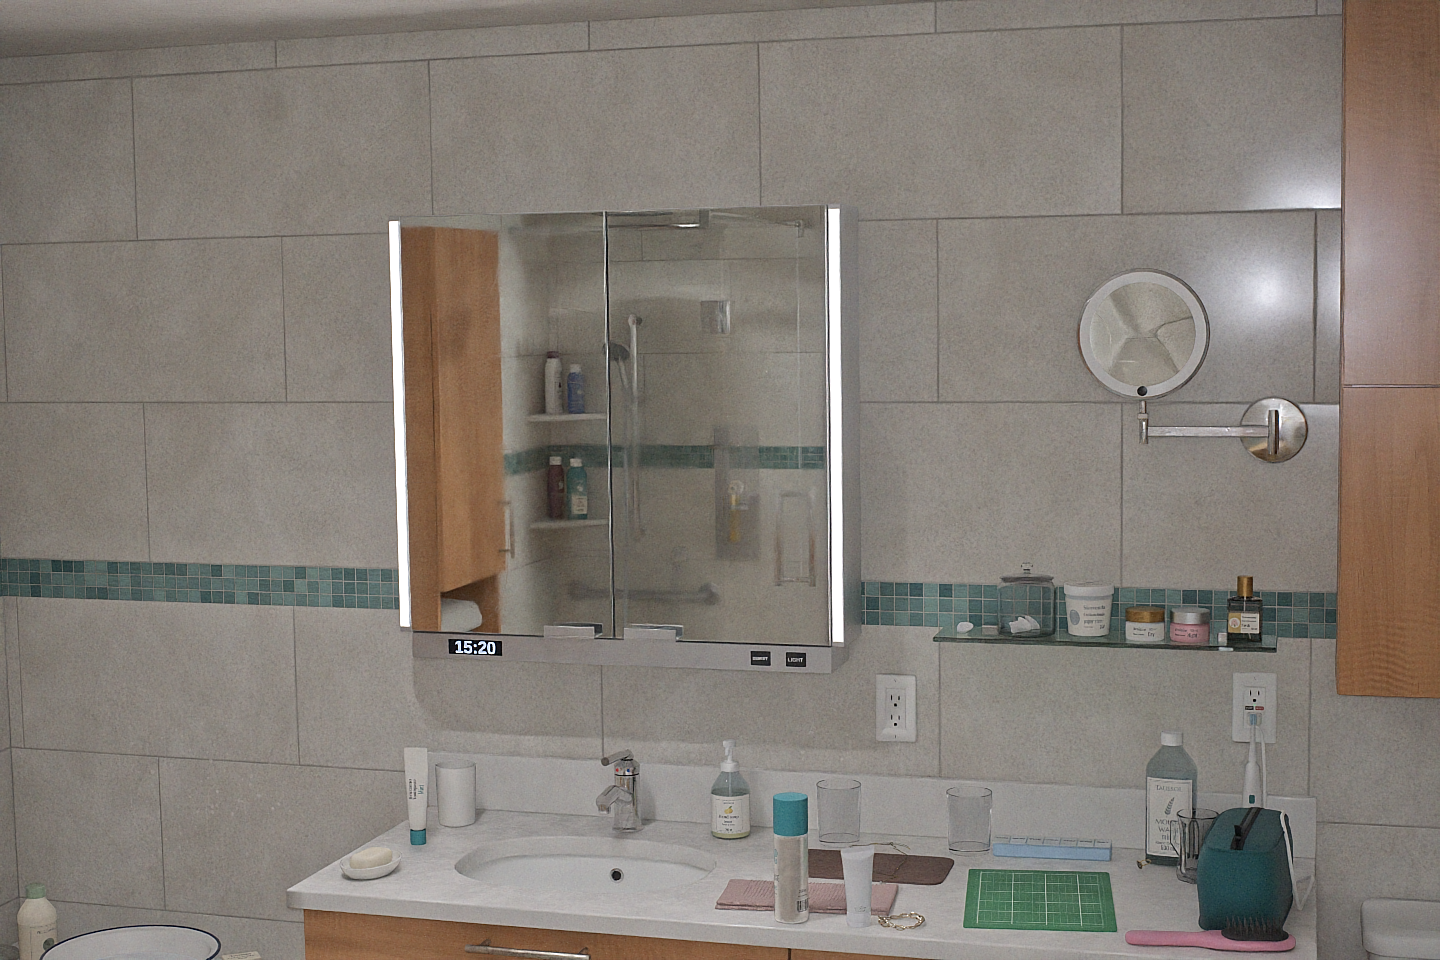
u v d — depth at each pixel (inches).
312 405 144.71
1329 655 126.26
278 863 148.91
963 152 129.92
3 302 151.36
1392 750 125.68
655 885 133.98
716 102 134.26
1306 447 125.53
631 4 128.89
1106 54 126.81
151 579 149.78
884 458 133.21
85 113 147.85
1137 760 130.28
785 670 130.87
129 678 151.10
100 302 148.90
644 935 117.30
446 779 137.54
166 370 147.83
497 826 138.10
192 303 146.72
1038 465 130.38
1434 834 125.40
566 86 137.12
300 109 142.89
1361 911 124.12
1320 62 123.21
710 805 137.86
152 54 145.85
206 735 149.66
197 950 139.31
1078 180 128.02
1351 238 116.48
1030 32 128.02
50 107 148.65
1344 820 126.89
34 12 127.01
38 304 150.44
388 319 142.41
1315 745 126.99
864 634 134.68
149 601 150.04
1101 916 115.66
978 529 131.87
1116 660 130.08
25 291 150.66
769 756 137.34
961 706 133.25
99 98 147.41
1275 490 126.30
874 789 134.47
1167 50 125.73
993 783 132.16
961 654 132.94
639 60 135.50
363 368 143.30
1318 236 124.18
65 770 153.47
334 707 146.40
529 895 121.90
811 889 121.04
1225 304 126.14
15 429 151.99
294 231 143.88
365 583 144.79
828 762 136.19
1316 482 125.55
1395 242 115.81
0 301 151.36
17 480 152.35
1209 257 126.16
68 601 152.02
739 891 120.66
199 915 151.26
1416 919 121.08
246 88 143.95
